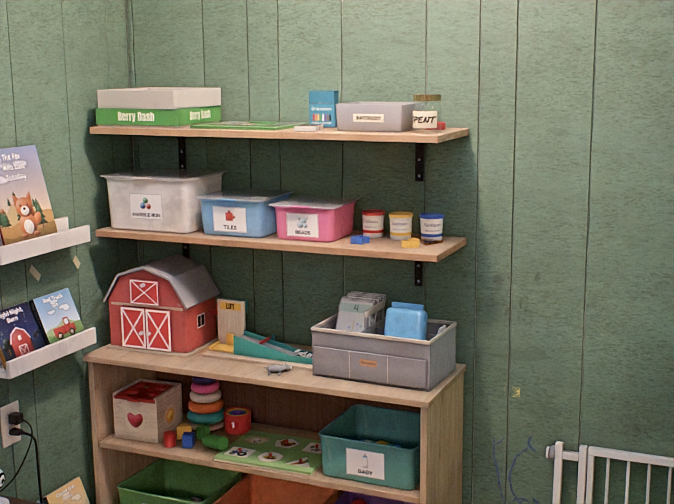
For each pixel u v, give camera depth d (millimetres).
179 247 3118
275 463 2753
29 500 2784
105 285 3039
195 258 3102
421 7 2667
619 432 2659
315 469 2721
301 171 2899
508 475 2811
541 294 2677
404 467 2585
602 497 2711
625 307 2593
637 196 2530
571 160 2580
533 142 2611
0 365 2610
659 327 2567
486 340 2764
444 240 2682
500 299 2726
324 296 2943
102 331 3041
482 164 2677
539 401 2734
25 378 2734
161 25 2999
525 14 2560
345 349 2637
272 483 3065
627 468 2643
